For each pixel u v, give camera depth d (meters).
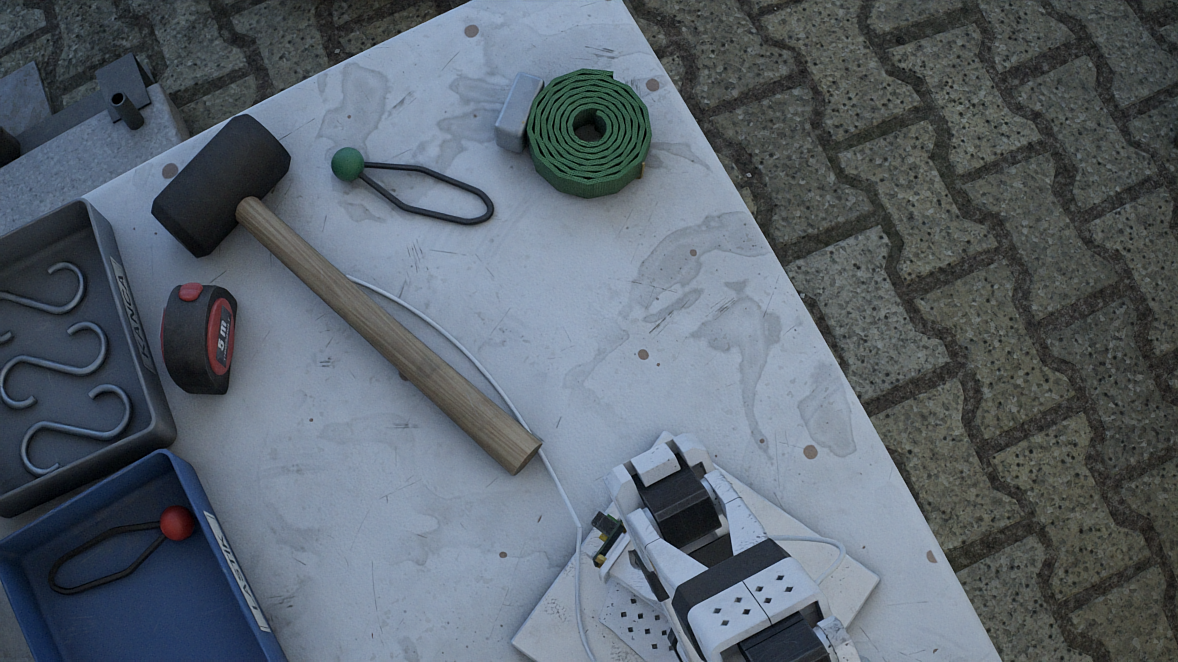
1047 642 1.553
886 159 1.739
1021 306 1.678
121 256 0.934
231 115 1.784
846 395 0.892
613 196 0.936
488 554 0.867
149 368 0.882
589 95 0.921
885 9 1.805
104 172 1.645
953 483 1.614
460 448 0.888
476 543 0.869
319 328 0.914
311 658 0.850
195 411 0.900
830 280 1.693
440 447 0.888
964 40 1.789
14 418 0.898
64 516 0.846
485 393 0.898
